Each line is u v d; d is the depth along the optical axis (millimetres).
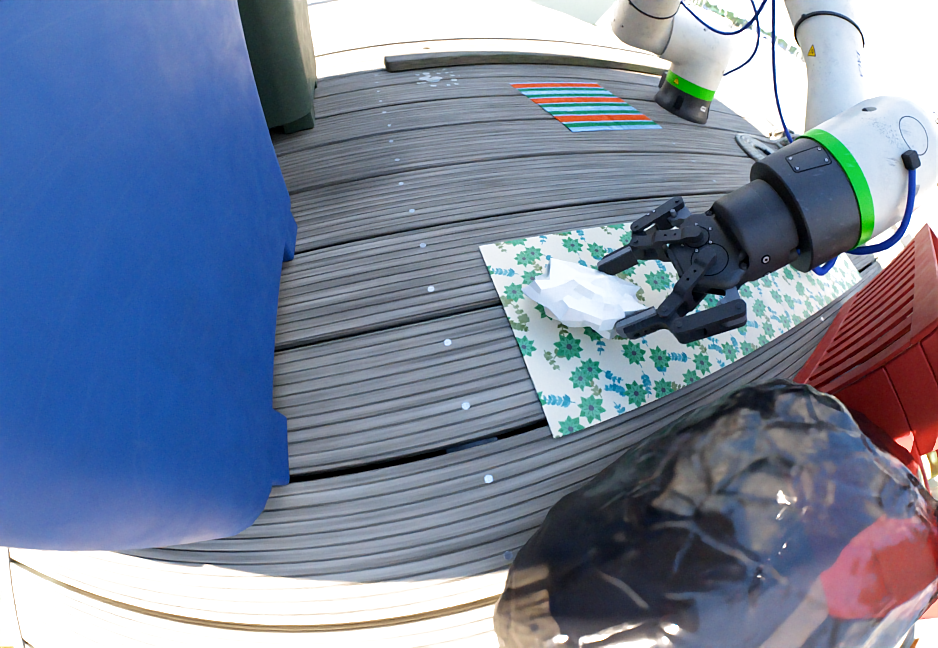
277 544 198
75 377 61
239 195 208
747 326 300
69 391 58
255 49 351
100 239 78
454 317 313
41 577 109
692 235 225
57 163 54
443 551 202
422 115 549
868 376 120
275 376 277
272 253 272
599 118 567
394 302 322
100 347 75
